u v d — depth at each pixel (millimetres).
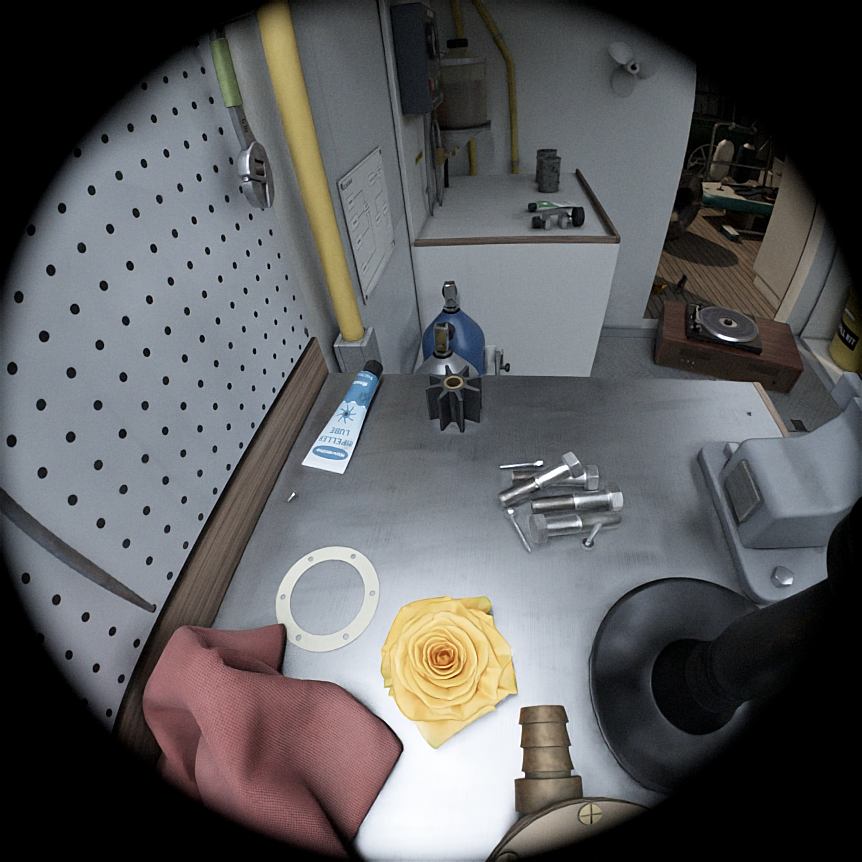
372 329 595
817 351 1762
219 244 309
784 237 1906
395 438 446
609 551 329
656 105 1309
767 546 291
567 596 307
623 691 250
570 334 1202
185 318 279
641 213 1623
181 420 280
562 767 164
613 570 317
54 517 183
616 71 1241
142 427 245
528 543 343
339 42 530
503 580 322
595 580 313
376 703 267
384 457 428
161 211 245
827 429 280
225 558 335
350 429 446
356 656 291
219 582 326
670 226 2715
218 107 284
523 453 413
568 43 1213
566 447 413
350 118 605
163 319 258
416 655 244
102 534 214
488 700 232
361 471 417
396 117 841
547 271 1067
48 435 180
